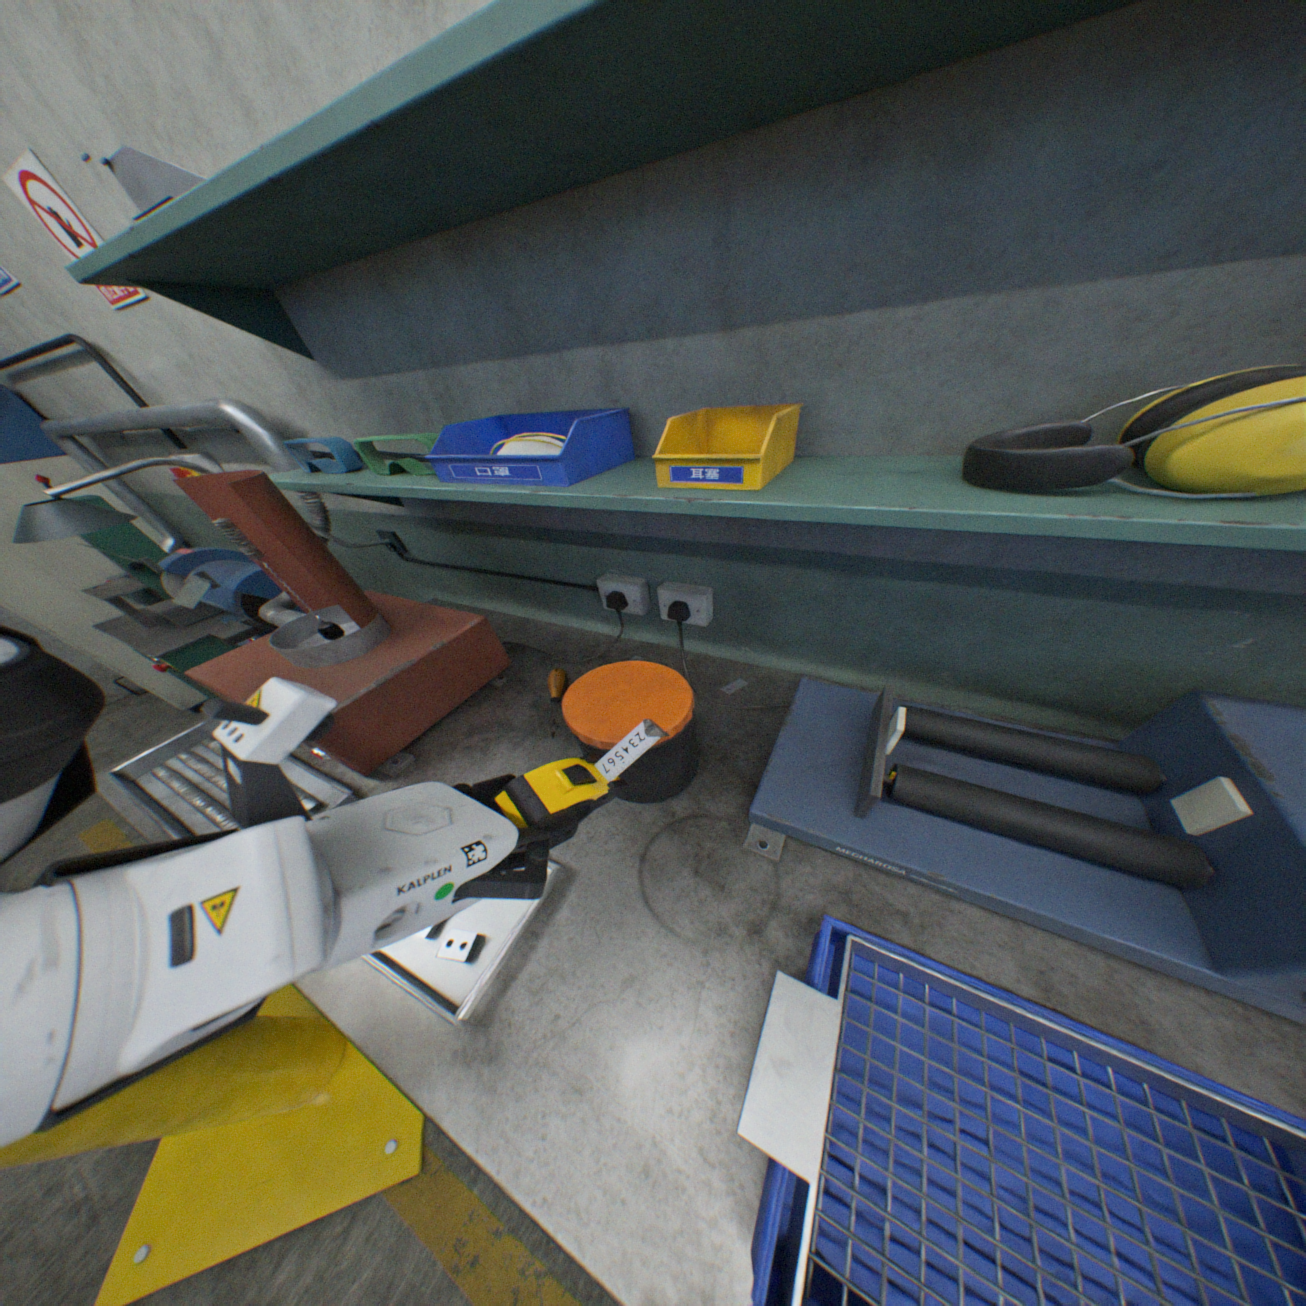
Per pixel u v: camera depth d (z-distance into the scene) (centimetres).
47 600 148.2
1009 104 27.1
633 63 23.8
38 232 75.6
